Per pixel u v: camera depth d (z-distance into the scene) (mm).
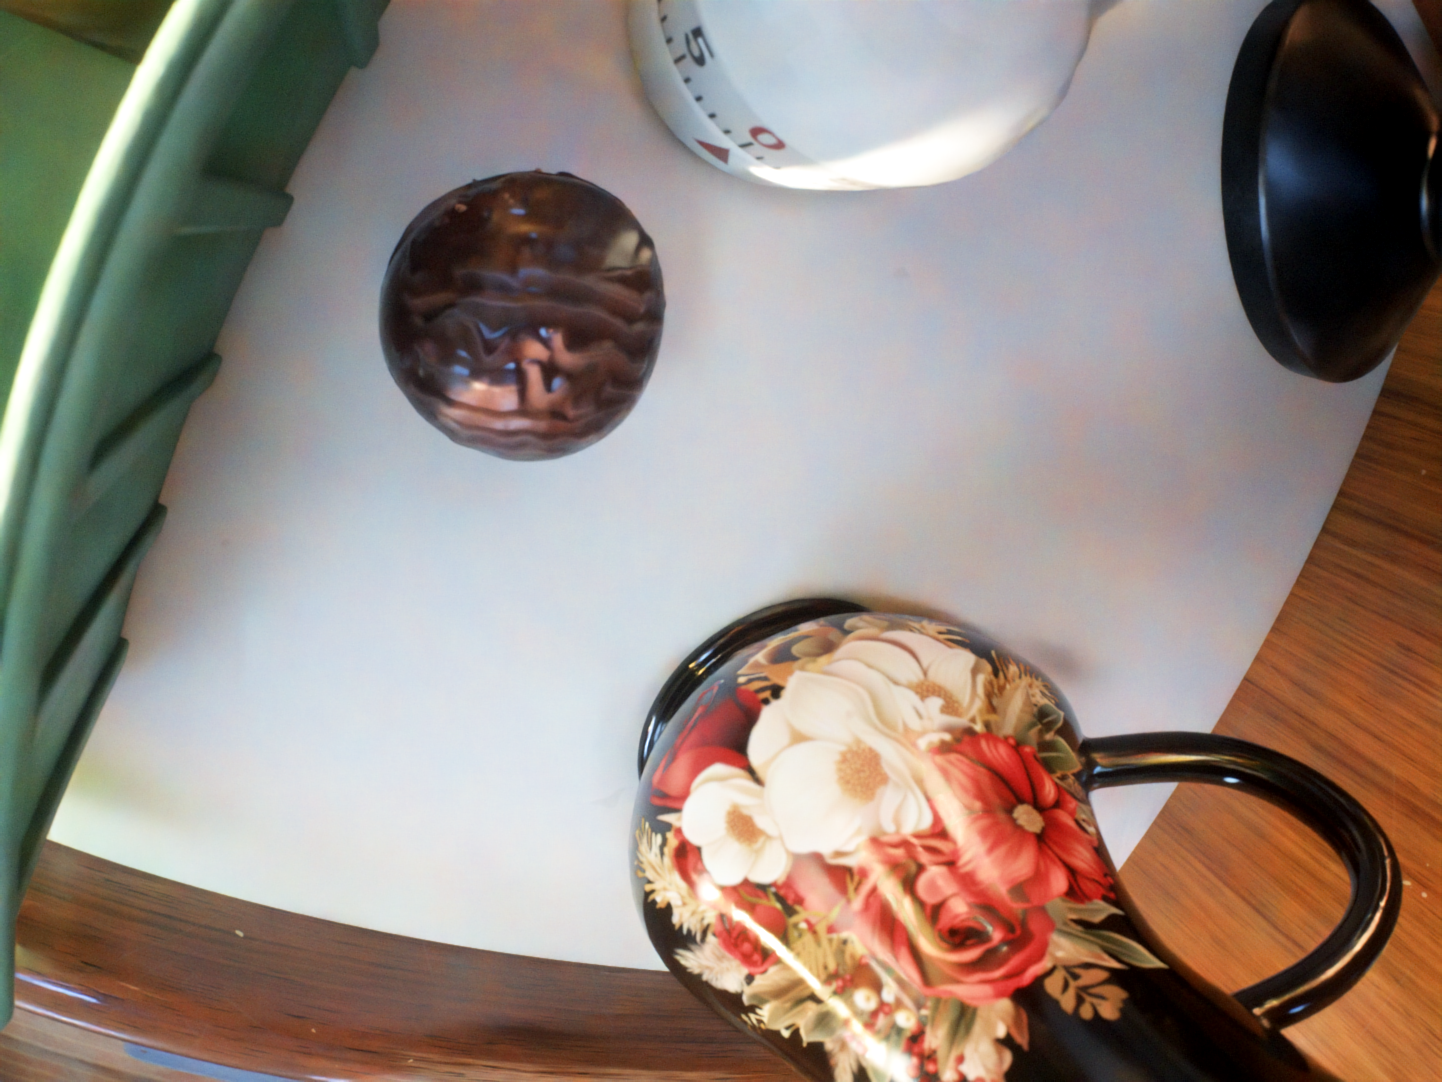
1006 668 142
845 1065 102
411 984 167
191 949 140
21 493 51
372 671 154
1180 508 219
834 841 116
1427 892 177
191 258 76
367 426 138
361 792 162
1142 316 189
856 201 154
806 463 171
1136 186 175
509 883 184
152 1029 121
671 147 138
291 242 122
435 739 164
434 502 147
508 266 118
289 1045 136
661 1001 202
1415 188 156
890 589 190
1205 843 258
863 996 103
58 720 88
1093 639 224
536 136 130
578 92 129
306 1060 136
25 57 90
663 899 133
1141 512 213
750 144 112
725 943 122
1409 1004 166
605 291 126
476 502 150
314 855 164
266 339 126
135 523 107
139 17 77
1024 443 189
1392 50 157
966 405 179
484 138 127
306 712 152
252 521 136
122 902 139
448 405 125
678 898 129
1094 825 124
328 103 110
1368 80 154
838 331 162
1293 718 245
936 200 159
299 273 125
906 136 94
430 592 153
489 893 183
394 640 154
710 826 127
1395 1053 162
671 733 148
